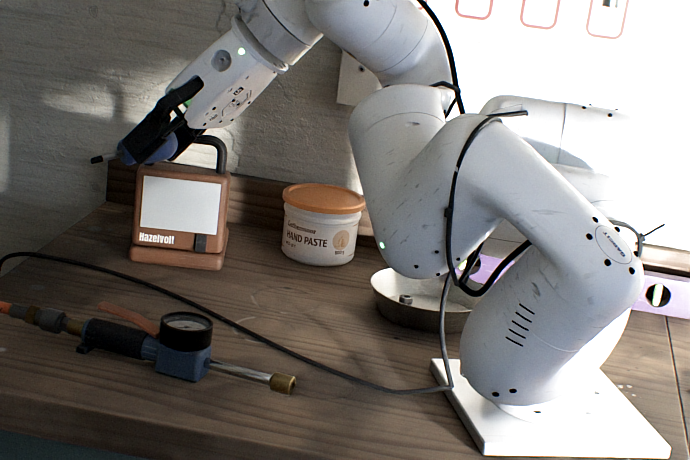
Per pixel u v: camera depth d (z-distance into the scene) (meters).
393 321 1.524
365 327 1.502
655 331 1.611
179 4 1.761
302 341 1.438
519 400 1.021
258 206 1.799
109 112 1.824
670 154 1.662
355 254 1.752
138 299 1.497
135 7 1.773
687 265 1.712
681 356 1.541
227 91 1.239
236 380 1.319
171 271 1.600
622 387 1.425
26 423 1.235
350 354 1.420
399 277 1.613
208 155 1.815
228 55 1.242
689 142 1.654
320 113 1.768
